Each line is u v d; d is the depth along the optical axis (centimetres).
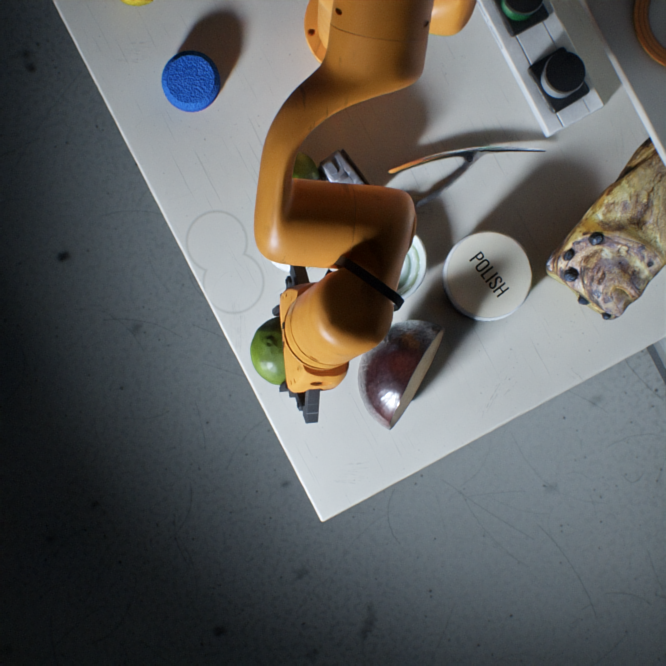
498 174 201.4
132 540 288.4
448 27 172.9
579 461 290.6
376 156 201.1
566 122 199.6
